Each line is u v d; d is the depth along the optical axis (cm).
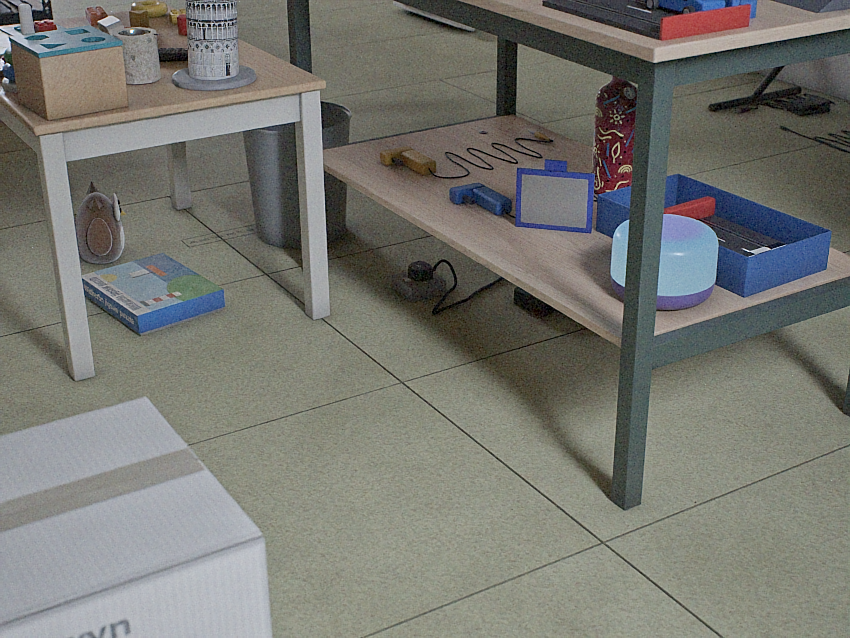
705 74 175.5
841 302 210.5
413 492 204.8
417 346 251.9
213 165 353.2
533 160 267.5
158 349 251.5
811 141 369.0
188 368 244.1
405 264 289.2
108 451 127.2
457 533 194.6
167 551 111.9
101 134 225.5
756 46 178.6
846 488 205.0
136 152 364.1
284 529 195.8
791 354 247.6
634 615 176.7
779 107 399.2
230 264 289.9
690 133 376.7
